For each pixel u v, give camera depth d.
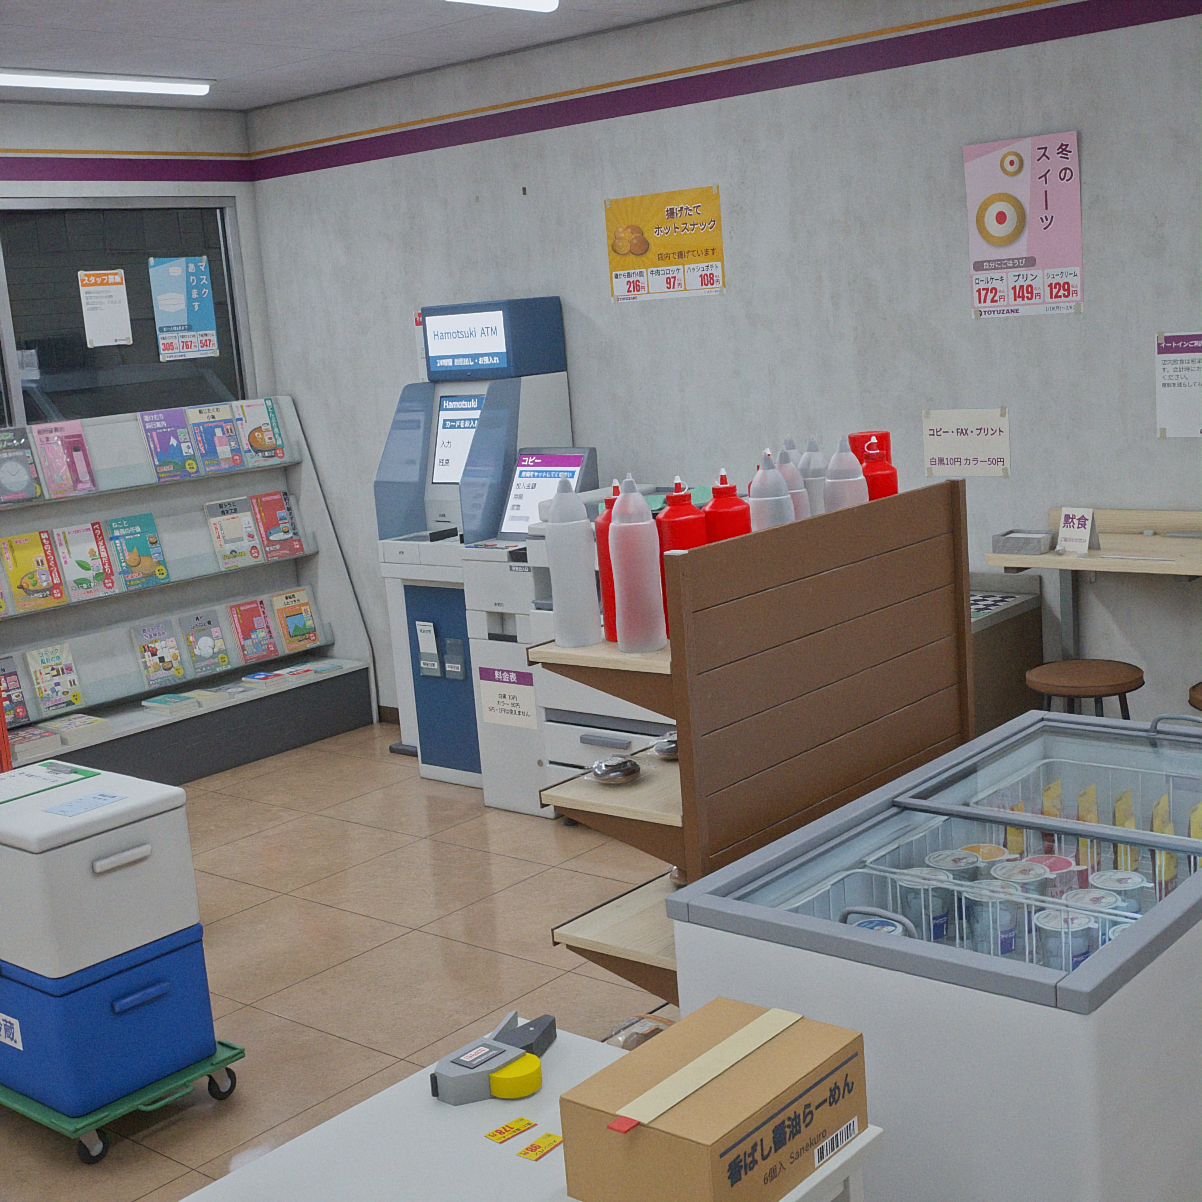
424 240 6.560
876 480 3.100
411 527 6.235
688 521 2.686
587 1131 1.822
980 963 2.133
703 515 2.708
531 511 5.807
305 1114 3.708
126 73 5.896
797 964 2.320
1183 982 2.265
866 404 5.378
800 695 2.824
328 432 7.162
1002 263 4.976
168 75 6.016
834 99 5.245
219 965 4.625
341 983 4.430
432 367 6.227
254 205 7.191
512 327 5.942
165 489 6.882
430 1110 2.090
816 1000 2.310
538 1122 2.036
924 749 3.160
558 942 2.873
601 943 2.788
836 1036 1.933
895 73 5.090
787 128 5.377
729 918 2.386
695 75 5.570
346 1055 3.991
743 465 5.746
